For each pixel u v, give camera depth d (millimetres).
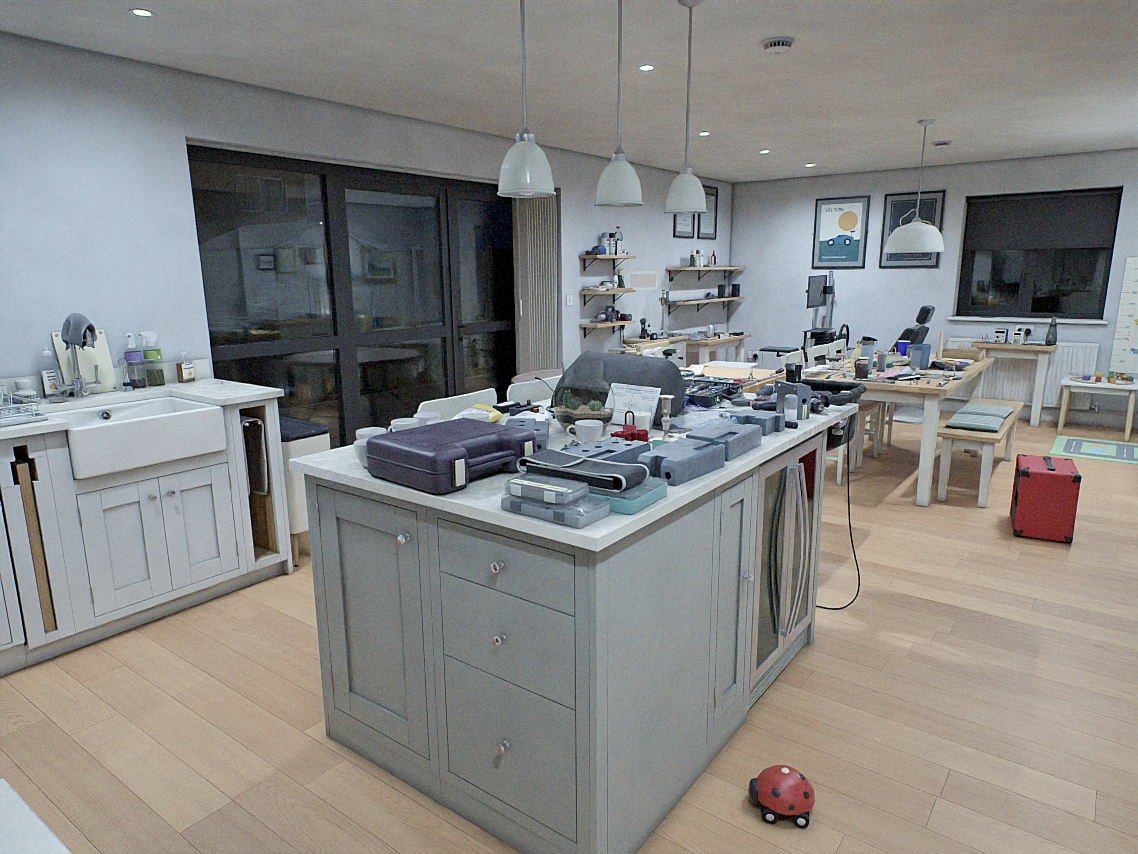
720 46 3208
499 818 1917
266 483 3477
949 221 7194
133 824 2009
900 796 2083
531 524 1623
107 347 3410
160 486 3067
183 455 3100
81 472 2804
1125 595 3334
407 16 2799
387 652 2100
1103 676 2686
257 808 2057
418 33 2999
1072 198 6707
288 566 3602
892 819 1998
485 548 1768
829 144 5833
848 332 7676
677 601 1907
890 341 7703
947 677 2677
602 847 1739
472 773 1949
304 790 2124
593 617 1600
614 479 1739
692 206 2696
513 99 4168
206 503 3240
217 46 3175
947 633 2994
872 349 4836
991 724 2406
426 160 4806
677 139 5516
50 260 3218
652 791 1921
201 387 3510
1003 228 7057
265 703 2548
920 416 7199
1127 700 2541
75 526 2834
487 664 1837
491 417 2606
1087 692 2586
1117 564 3674
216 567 3305
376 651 2132
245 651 2895
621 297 6855
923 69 3640
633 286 6998
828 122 4937
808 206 7962
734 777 2160
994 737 2341
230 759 2263
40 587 2776
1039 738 2337
